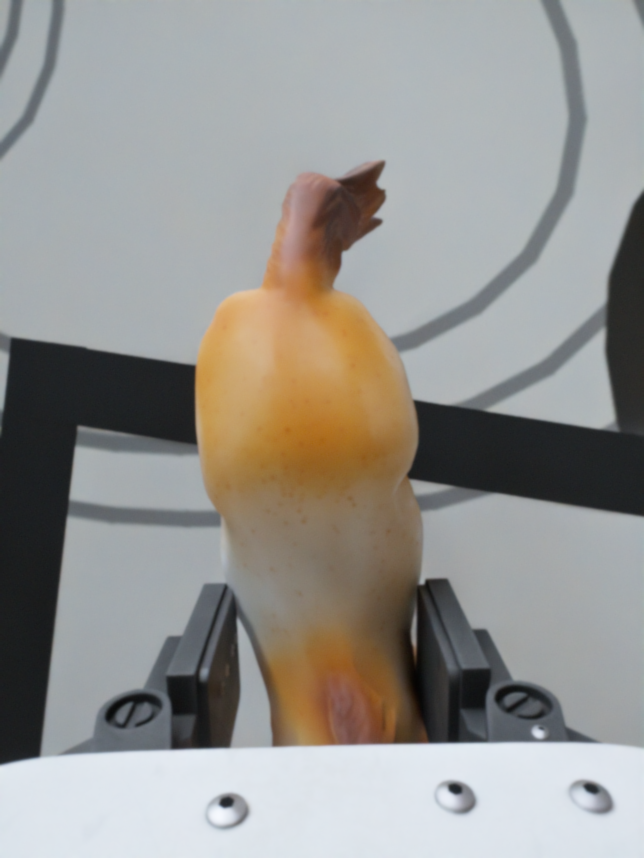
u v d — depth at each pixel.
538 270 0.244
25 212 0.251
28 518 0.257
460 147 0.243
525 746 0.072
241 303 0.138
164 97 0.247
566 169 0.242
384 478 0.127
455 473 0.249
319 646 0.130
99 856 0.058
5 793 0.067
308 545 0.128
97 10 0.246
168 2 0.245
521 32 0.240
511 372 0.247
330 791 0.065
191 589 0.256
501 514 0.250
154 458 0.254
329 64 0.244
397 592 0.140
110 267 0.251
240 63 0.245
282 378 0.126
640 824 0.061
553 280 0.244
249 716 0.258
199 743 0.111
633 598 0.249
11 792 0.067
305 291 0.134
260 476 0.125
